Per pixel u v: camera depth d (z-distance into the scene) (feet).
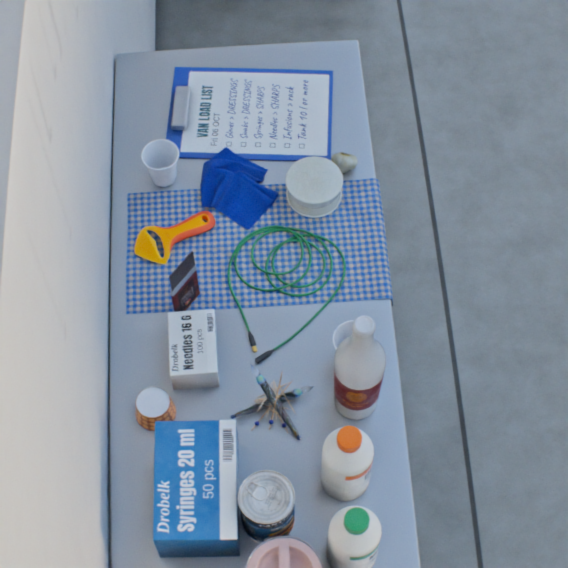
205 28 11.388
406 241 10.161
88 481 5.616
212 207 7.102
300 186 6.978
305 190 6.964
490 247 10.124
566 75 11.073
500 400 9.415
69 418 5.206
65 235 5.414
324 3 11.537
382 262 6.903
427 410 9.383
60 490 4.836
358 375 5.912
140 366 6.598
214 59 7.689
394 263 10.054
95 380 6.106
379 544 6.074
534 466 9.129
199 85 7.563
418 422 9.333
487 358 9.602
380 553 6.050
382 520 6.140
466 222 10.251
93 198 6.438
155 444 6.017
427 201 10.362
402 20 11.419
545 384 9.478
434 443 9.242
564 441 9.228
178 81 7.584
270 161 7.277
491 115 10.830
